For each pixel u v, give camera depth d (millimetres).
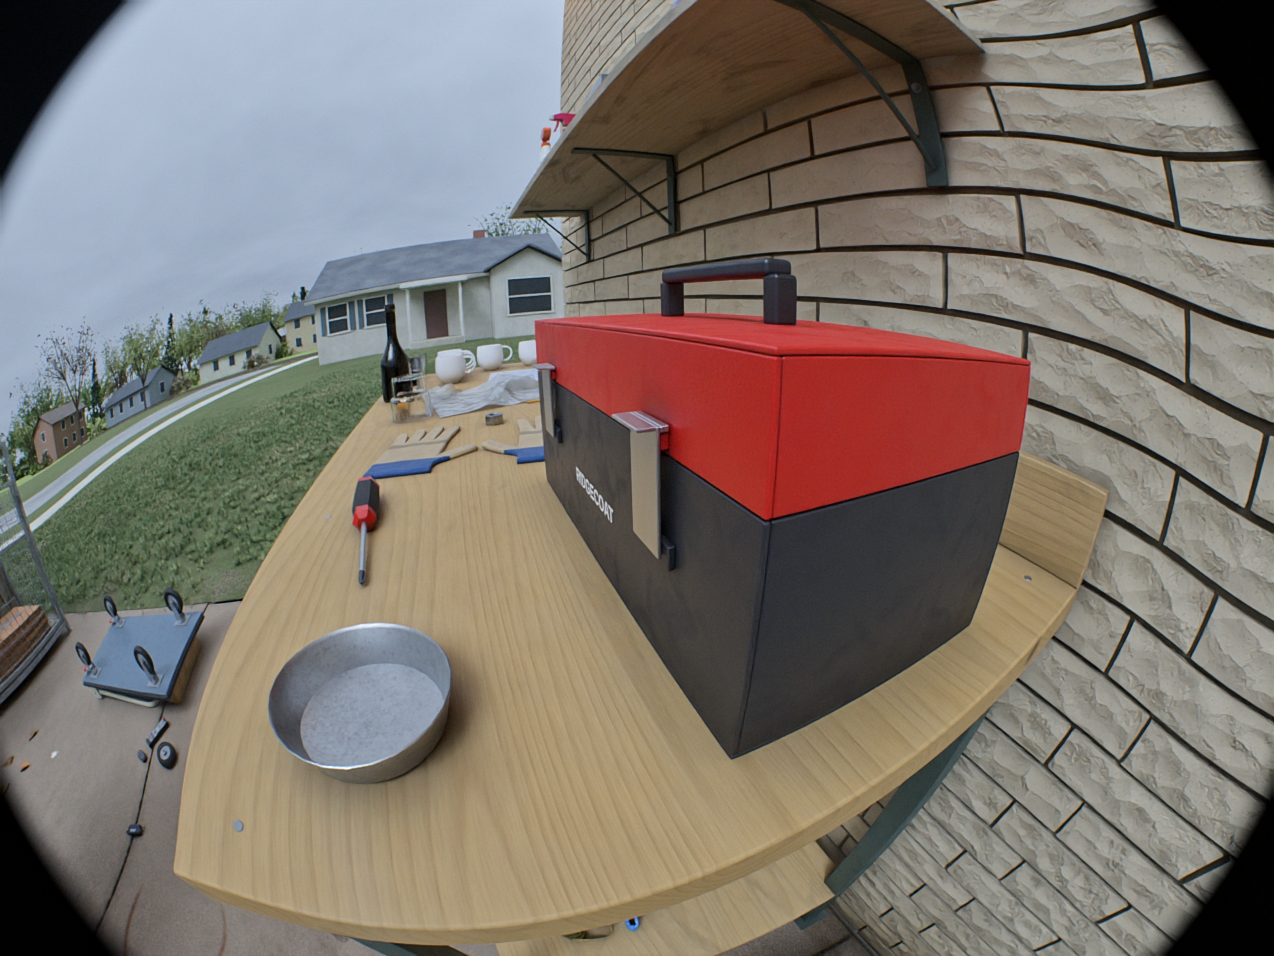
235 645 239
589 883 134
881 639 206
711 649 197
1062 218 214
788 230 583
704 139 703
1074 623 276
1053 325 270
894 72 305
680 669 236
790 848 161
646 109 560
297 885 92
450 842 146
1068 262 235
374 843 135
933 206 357
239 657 229
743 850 146
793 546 156
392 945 154
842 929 546
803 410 138
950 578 218
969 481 194
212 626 1408
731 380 151
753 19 272
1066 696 271
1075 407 266
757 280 678
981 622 260
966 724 207
